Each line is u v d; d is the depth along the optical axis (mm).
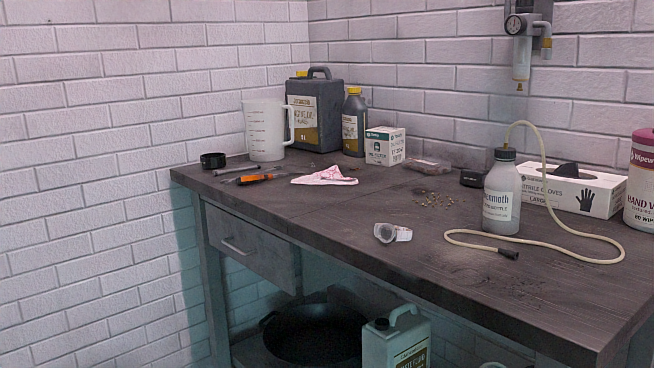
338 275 1288
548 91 1174
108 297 1523
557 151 1187
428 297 783
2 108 1243
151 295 1618
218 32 1597
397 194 1211
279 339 1796
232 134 1704
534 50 1179
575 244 884
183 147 1594
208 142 1650
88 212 1436
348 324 1834
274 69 1765
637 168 917
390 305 1789
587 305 682
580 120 1129
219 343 1690
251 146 1593
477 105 1336
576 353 602
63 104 1337
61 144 1353
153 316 1637
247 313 1896
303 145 1729
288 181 1359
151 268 1601
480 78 1311
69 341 1468
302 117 1696
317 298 1967
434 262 835
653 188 894
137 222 1540
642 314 681
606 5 1034
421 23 1423
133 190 1513
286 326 1827
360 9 1600
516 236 930
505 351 1430
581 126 1130
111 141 1441
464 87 1356
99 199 1450
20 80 1258
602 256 831
